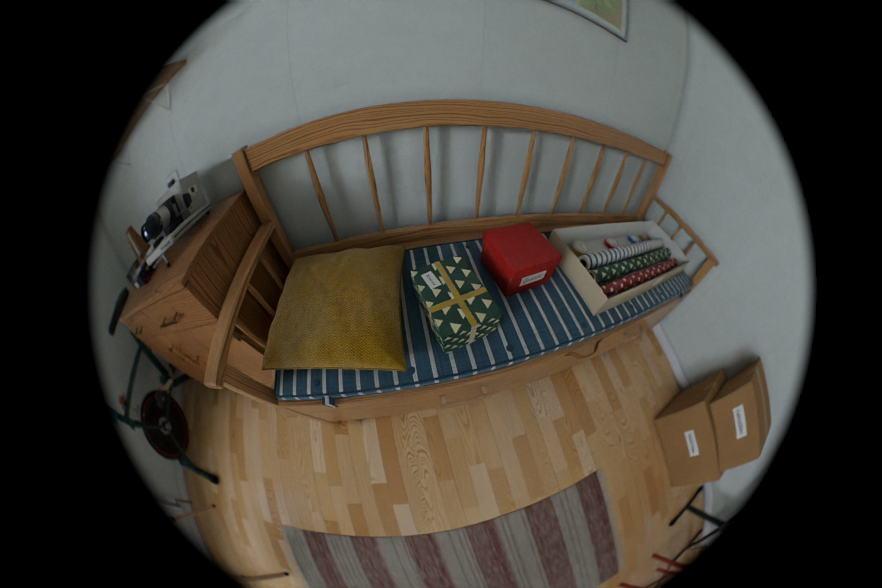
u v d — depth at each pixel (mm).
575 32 289
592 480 593
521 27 304
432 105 456
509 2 227
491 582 307
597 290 542
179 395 578
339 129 441
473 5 242
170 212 233
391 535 478
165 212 210
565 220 896
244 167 391
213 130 276
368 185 654
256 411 729
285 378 440
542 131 612
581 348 567
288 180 540
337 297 478
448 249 730
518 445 744
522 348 519
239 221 457
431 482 651
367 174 577
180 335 327
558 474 644
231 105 258
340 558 342
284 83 303
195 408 601
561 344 522
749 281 348
